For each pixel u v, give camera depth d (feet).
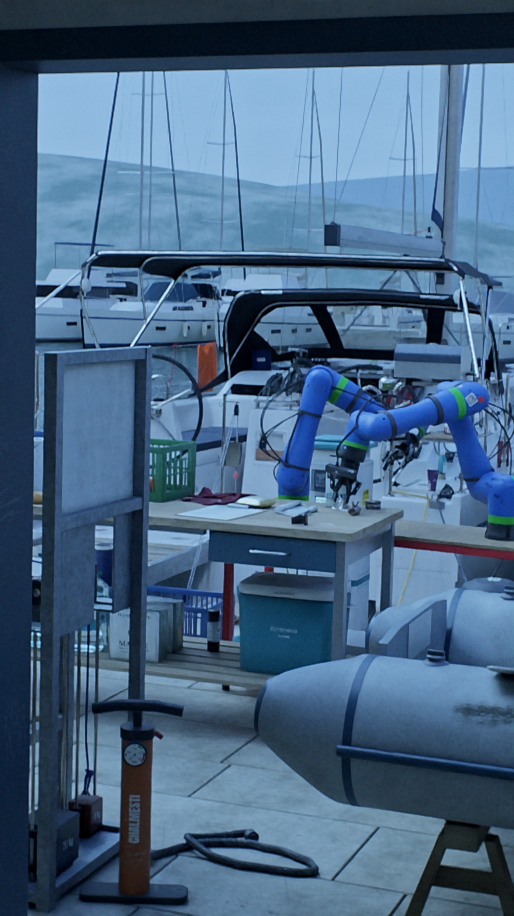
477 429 37.472
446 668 13.164
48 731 13.628
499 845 13.515
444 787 12.687
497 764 12.480
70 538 13.975
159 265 41.915
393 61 7.706
